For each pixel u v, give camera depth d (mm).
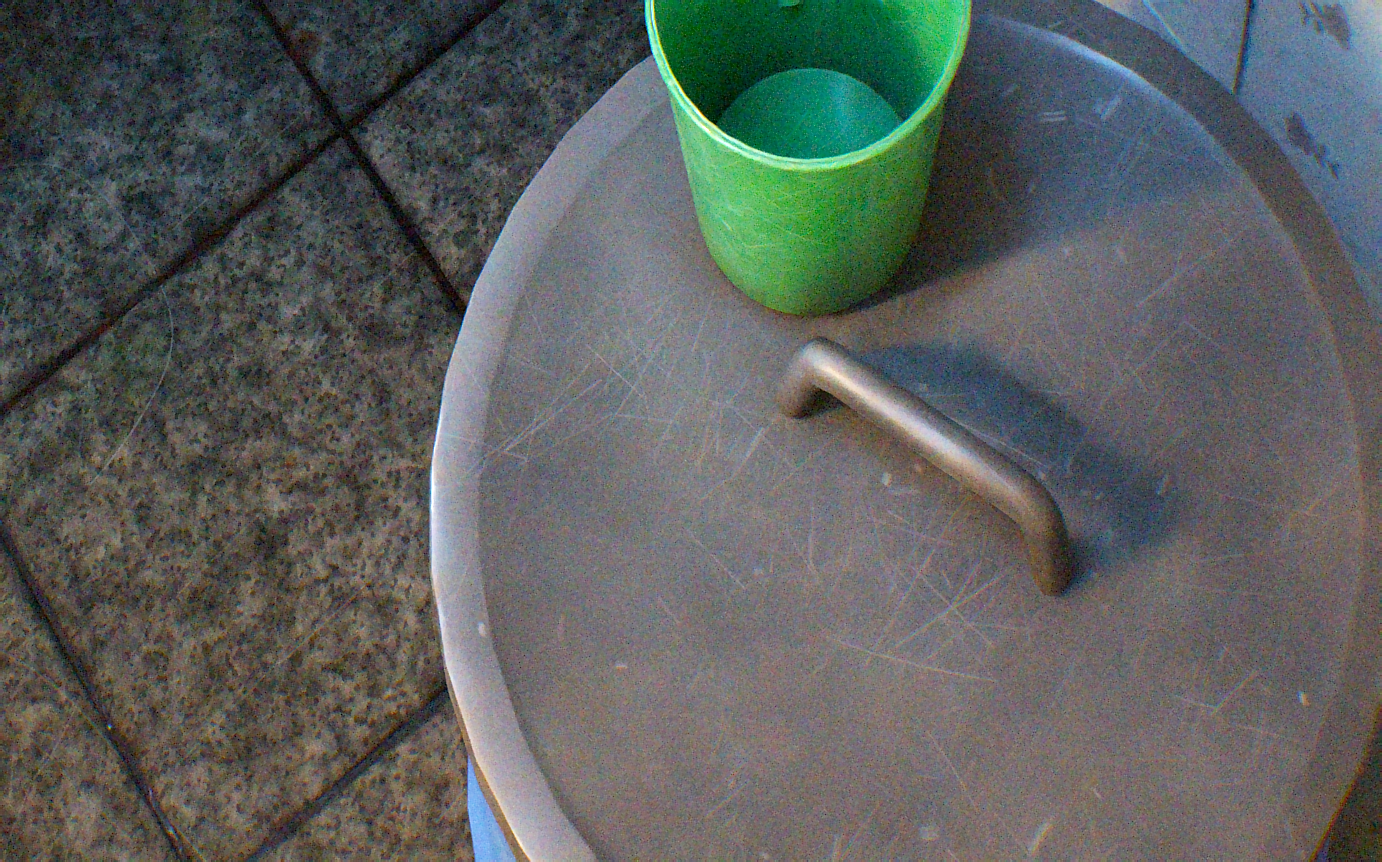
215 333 1920
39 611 1854
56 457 1898
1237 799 1083
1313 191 1328
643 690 1143
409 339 1897
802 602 1148
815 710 1128
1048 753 1104
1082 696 1112
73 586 1857
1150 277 1184
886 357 1188
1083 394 1167
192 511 1868
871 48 1222
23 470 1898
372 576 1830
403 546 1835
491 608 1166
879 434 1173
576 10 1986
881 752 1116
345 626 1818
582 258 1230
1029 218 1205
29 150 2003
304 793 1774
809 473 1171
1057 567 1120
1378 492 1124
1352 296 1163
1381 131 1250
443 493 1189
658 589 1160
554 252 1232
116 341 1929
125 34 2031
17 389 1927
